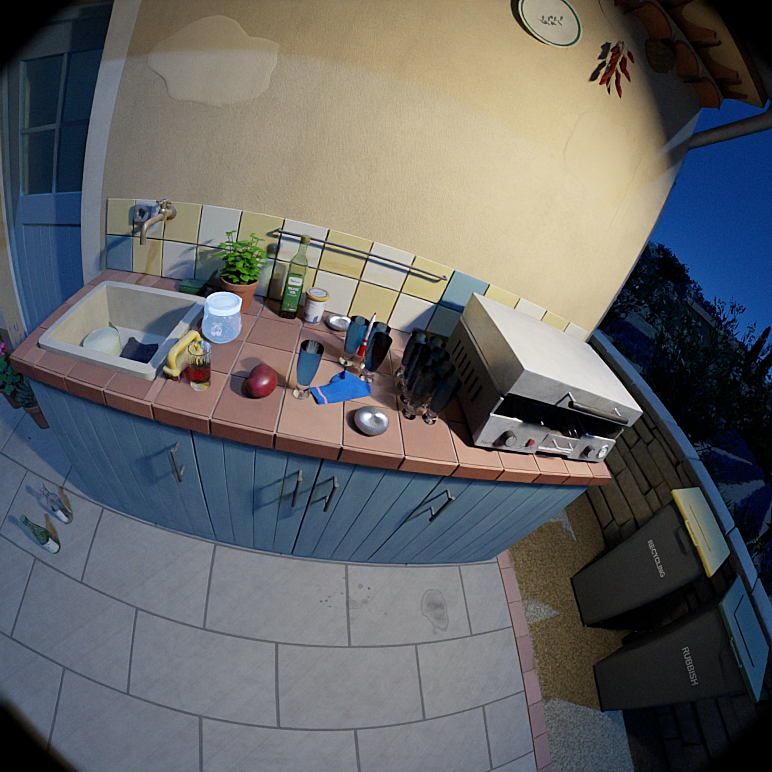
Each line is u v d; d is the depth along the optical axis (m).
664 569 0.948
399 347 1.142
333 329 1.079
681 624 0.741
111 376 0.581
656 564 1.007
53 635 0.415
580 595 1.418
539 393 0.769
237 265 0.808
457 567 1.470
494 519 1.110
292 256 1.000
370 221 0.957
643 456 1.811
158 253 0.898
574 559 1.705
